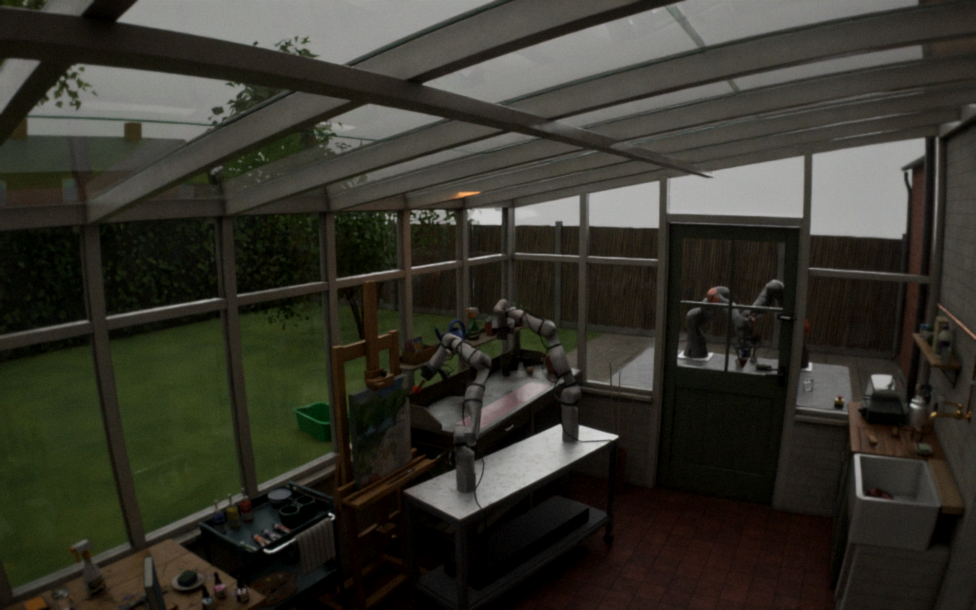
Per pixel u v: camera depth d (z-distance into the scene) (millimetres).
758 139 3120
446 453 3722
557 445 3457
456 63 1079
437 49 1084
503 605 3074
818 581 3063
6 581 1632
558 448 3413
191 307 2386
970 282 2515
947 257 3081
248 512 2423
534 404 3973
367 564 3451
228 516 2354
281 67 855
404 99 1114
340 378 2700
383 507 2976
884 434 3009
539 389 4078
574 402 3452
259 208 2644
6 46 508
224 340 2599
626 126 2209
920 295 3644
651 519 3975
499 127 1498
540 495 4388
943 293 3145
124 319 2113
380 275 3451
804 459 3834
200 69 750
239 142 1404
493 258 4556
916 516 2215
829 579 3065
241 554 2117
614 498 3634
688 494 4310
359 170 2053
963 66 1575
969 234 2569
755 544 3551
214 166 1524
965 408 2384
